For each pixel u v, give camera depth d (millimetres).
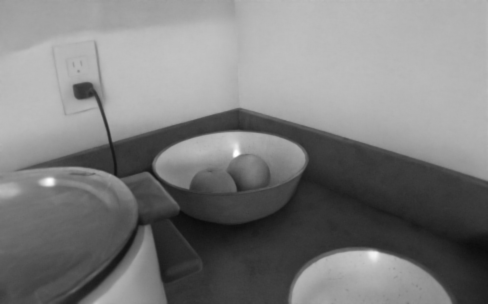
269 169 632
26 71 484
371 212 543
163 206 253
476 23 376
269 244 483
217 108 748
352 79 543
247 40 705
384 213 537
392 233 487
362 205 564
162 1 598
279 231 511
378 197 543
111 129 604
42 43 488
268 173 577
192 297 394
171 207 254
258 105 737
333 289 346
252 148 653
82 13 515
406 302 320
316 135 610
